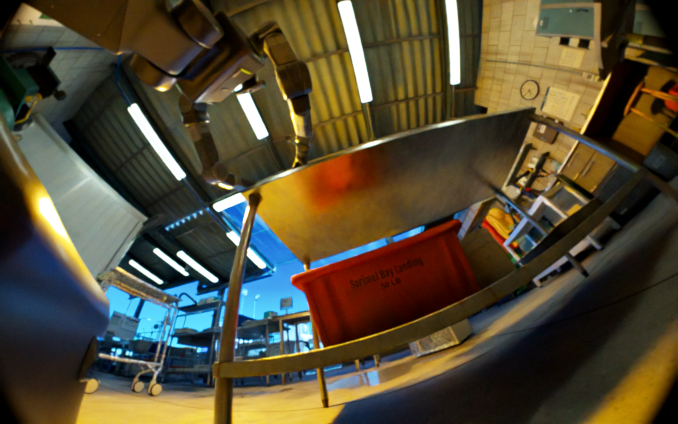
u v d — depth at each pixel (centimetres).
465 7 150.3
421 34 178.8
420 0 146.5
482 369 39.7
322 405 60.1
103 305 5.2
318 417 45.2
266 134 213.3
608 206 22.0
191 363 511.9
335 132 255.5
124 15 13.2
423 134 65.6
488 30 154.3
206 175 65.9
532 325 50.3
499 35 144.7
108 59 96.1
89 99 124.0
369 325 41.2
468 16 157.8
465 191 99.9
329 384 118.6
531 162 179.9
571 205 116.3
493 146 77.0
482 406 21.2
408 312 40.7
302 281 50.8
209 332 219.7
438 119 265.6
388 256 50.7
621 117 59.9
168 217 283.9
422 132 64.8
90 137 153.5
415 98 233.8
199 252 353.3
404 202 94.0
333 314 44.7
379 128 263.1
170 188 248.2
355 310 44.1
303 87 40.7
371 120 235.2
